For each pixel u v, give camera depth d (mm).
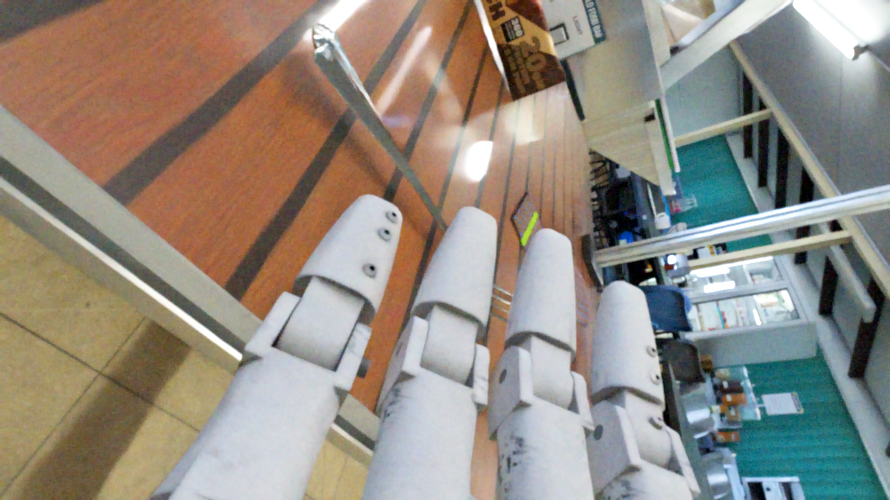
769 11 818
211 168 149
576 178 771
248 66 173
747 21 834
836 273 4991
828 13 3706
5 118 106
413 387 65
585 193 822
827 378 4904
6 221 674
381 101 254
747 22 835
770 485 4033
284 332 63
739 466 4720
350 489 1157
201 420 864
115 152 123
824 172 4689
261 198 164
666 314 2636
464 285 84
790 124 5399
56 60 116
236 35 171
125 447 745
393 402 65
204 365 892
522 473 65
